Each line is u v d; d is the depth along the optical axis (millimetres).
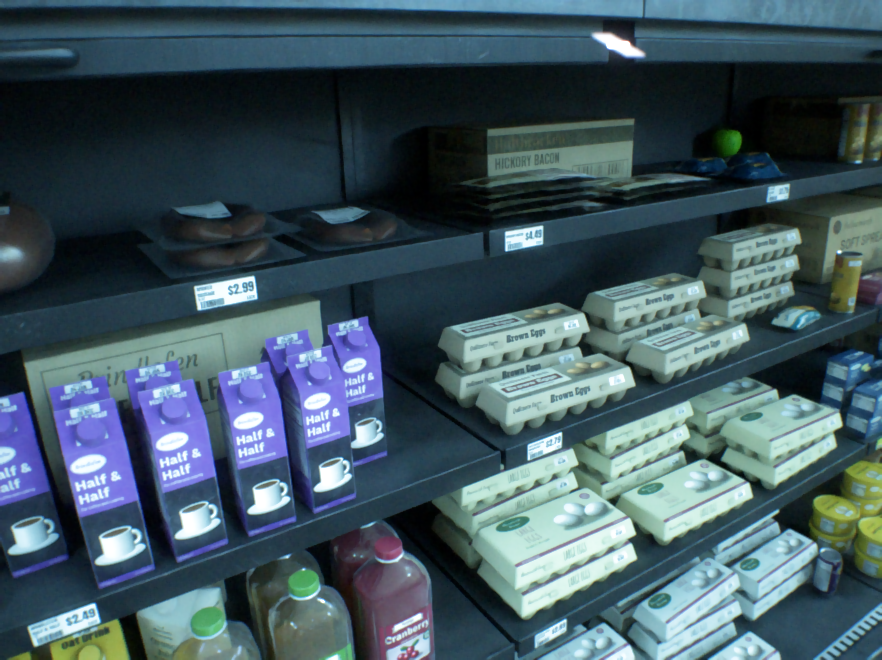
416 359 1528
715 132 1963
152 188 1200
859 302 1793
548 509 1380
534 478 1427
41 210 1115
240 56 535
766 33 875
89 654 945
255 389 887
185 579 878
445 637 1249
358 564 1146
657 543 1480
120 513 830
